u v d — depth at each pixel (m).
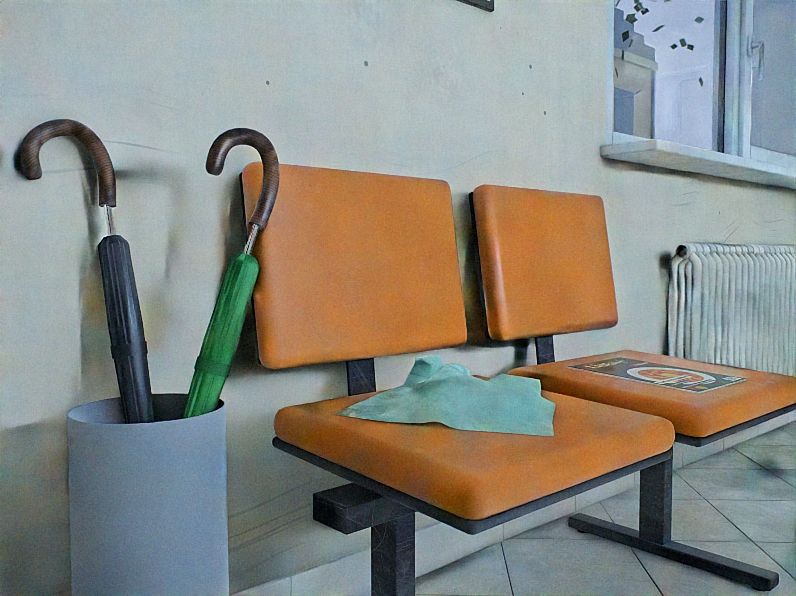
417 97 1.488
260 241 1.140
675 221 2.247
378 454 0.928
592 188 1.931
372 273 1.277
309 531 1.344
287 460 1.305
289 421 1.079
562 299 1.648
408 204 1.357
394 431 0.994
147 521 0.873
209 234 1.185
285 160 1.278
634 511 1.919
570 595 1.444
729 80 2.522
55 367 1.031
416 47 1.480
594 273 1.748
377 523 1.017
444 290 1.394
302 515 1.332
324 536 1.368
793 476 2.221
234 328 0.999
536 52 1.747
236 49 1.205
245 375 1.240
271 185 1.036
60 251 1.030
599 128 1.943
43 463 1.025
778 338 2.512
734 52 2.508
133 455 0.865
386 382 1.460
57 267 1.028
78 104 1.039
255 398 1.255
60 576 1.047
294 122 1.288
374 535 1.093
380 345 1.270
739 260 2.282
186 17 1.144
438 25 1.520
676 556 1.578
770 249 2.505
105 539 0.872
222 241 1.201
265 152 1.026
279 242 1.154
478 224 1.535
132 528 0.870
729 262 2.252
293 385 1.308
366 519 1.003
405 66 1.462
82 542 0.888
